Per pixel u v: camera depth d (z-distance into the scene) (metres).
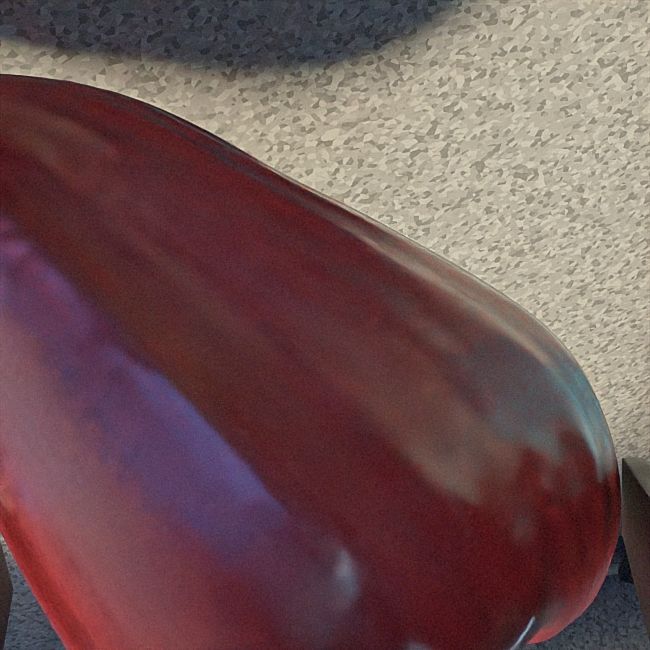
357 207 0.220
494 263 0.244
